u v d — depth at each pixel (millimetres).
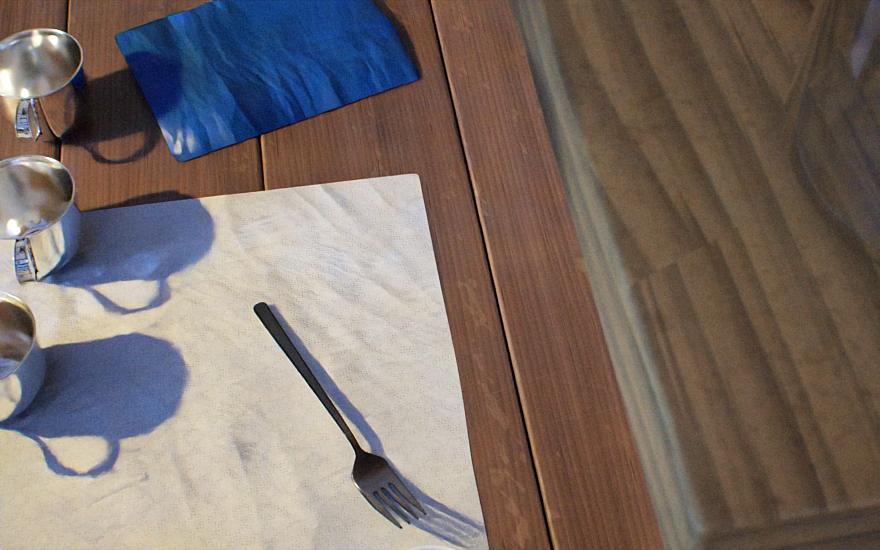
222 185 918
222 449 782
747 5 320
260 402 803
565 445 784
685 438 242
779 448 241
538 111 964
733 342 256
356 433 789
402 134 949
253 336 834
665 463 246
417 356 824
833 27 315
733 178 284
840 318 260
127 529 748
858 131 293
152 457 778
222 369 818
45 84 963
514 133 950
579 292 858
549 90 317
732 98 299
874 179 283
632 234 273
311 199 908
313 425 792
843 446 241
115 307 849
